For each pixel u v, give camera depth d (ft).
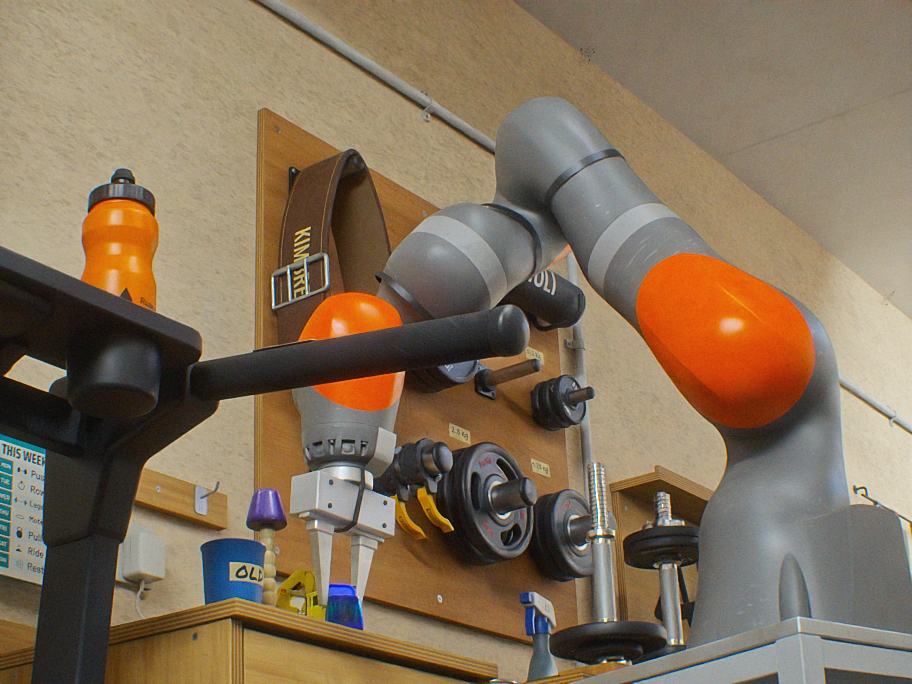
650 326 5.953
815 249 14.865
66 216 7.216
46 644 5.181
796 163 13.566
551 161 6.487
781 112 12.795
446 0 10.538
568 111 6.592
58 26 7.487
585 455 10.282
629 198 6.389
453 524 8.679
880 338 15.711
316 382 4.848
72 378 4.777
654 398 11.382
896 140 13.245
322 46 9.232
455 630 8.756
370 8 9.758
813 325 5.844
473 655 8.826
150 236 5.007
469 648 8.814
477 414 9.393
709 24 11.631
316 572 5.858
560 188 6.466
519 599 9.229
